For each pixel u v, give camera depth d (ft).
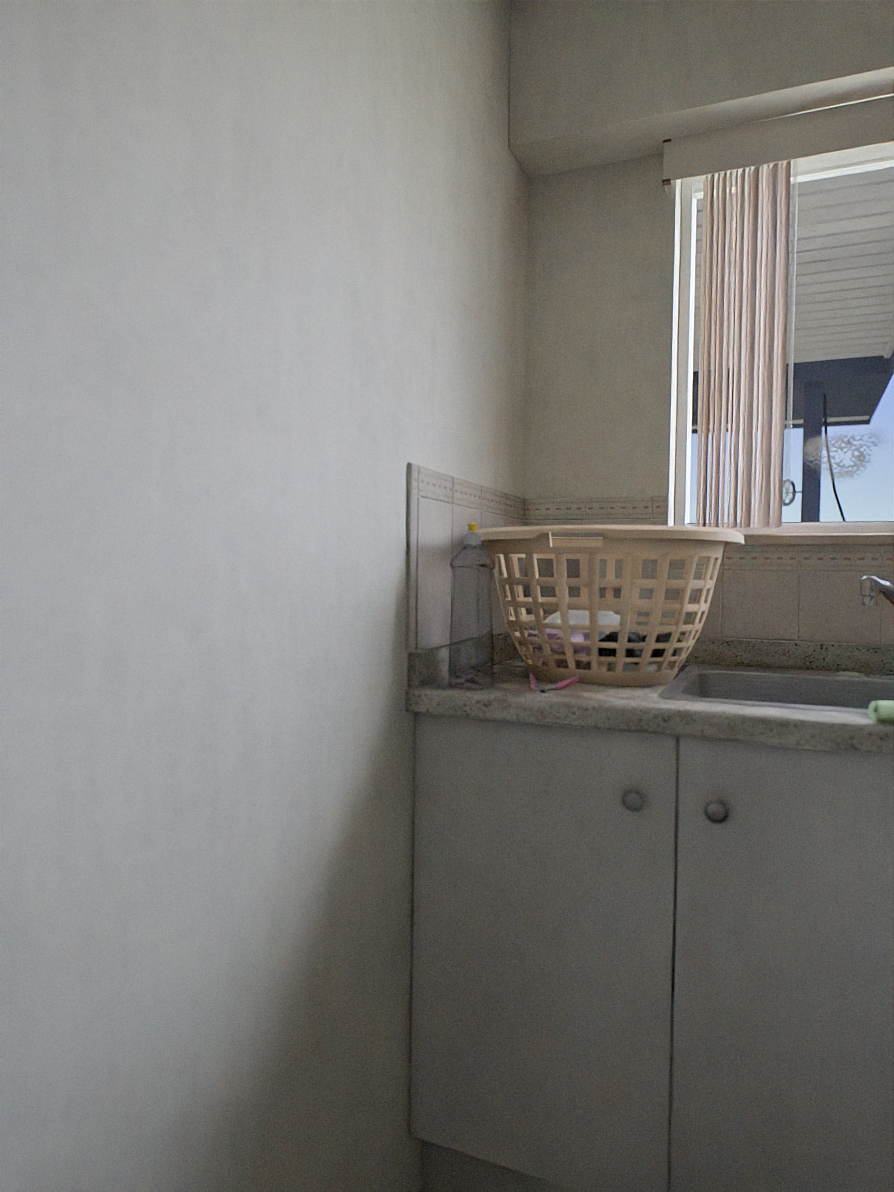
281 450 3.181
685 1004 3.833
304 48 3.265
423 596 4.426
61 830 2.240
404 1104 4.413
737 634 5.551
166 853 2.631
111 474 2.377
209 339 2.767
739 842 3.724
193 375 2.697
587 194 5.936
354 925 3.833
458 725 4.275
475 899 4.254
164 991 2.637
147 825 2.548
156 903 2.593
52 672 2.199
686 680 4.714
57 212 2.179
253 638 3.040
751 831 3.702
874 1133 3.522
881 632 5.202
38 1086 2.189
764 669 5.344
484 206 5.244
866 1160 3.537
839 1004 3.569
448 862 4.312
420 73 4.291
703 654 5.602
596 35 5.401
